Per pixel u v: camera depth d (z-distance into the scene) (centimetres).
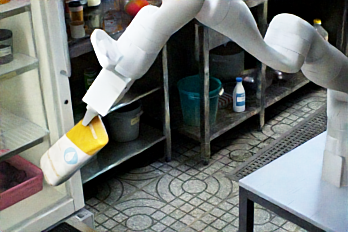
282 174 177.4
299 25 122.4
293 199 166.5
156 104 371.7
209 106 338.5
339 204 163.7
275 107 399.3
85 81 315.9
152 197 315.7
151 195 317.3
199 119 341.6
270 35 124.6
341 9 405.0
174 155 351.5
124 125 326.9
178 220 297.8
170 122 350.5
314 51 133.5
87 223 253.9
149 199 314.3
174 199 313.3
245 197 175.9
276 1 442.4
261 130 371.7
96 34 111.0
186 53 389.8
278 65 123.2
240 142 361.4
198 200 311.7
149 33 107.1
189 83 352.7
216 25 110.8
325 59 134.7
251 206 178.4
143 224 296.2
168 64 391.0
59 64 225.7
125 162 347.0
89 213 255.1
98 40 109.9
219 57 386.3
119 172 338.0
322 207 162.8
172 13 103.1
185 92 334.2
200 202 310.1
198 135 335.8
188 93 333.3
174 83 400.8
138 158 350.2
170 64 392.5
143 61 110.6
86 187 326.4
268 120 384.0
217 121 349.2
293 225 290.9
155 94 384.2
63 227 156.5
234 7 110.3
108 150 325.6
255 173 178.5
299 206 163.6
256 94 362.0
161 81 323.6
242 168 335.8
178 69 399.7
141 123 350.9
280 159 184.7
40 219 241.0
